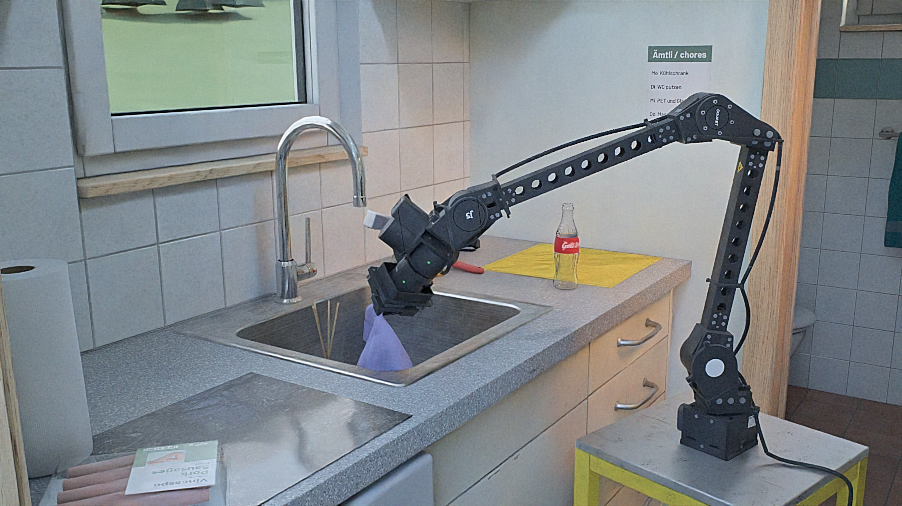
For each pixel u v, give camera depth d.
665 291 1.861
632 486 1.379
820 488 1.322
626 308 1.678
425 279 1.331
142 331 1.480
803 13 1.777
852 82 3.287
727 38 1.870
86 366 1.327
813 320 3.035
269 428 1.095
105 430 1.096
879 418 3.303
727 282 1.358
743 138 1.276
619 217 2.092
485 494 1.368
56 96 1.298
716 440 1.379
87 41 1.365
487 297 1.686
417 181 2.106
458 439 1.276
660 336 1.993
